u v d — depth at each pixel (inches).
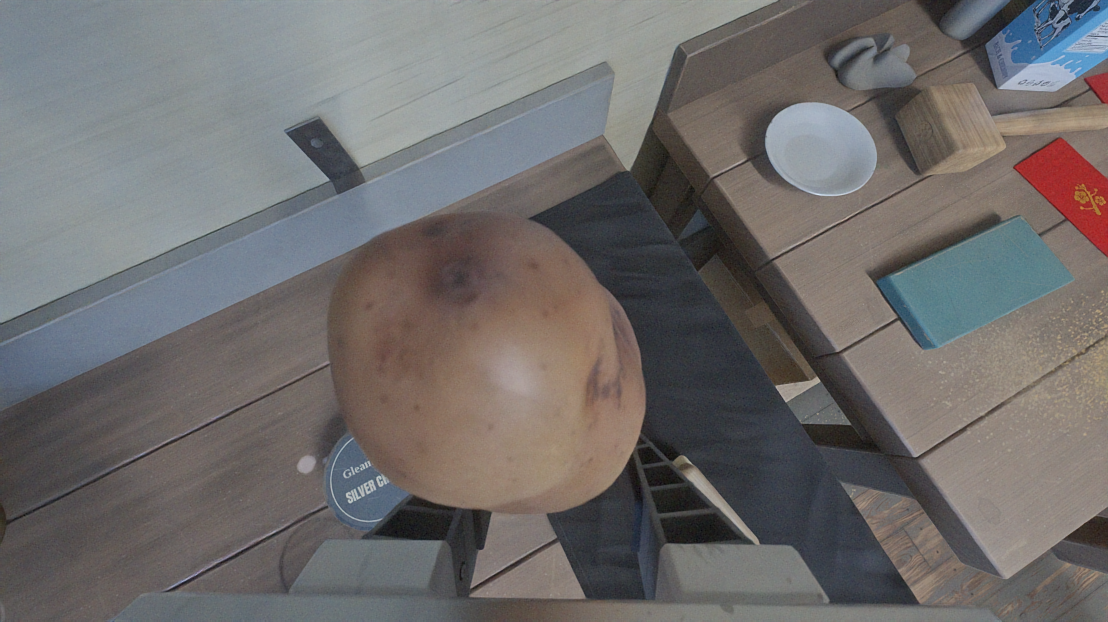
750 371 16.11
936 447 16.24
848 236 18.71
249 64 10.18
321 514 14.89
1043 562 45.53
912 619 2.03
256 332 16.76
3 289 12.31
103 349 15.60
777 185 19.45
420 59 12.30
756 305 35.02
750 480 15.10
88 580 14.33
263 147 12.34
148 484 15.19
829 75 21.24
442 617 2.07
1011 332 17.47
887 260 18.38
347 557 2.79
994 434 16.33
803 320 18.37
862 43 20.27
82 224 11.72
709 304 16.84
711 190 20.10
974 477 15.89
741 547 2.83
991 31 22.01
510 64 14.08
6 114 8.77
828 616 2.05
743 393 15.96
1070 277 17.33
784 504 14.87
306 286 17.30
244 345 16.62
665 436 15.54
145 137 10.50
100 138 10.03
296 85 11.20
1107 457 16.08
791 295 18.31
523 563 14.43
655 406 15.84
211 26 9.15
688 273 17.21
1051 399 16.69
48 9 7.72
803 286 18.06
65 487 15.16
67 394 16.10
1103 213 18.90
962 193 19.31
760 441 15.48
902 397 16.73
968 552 15.95
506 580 14.29
